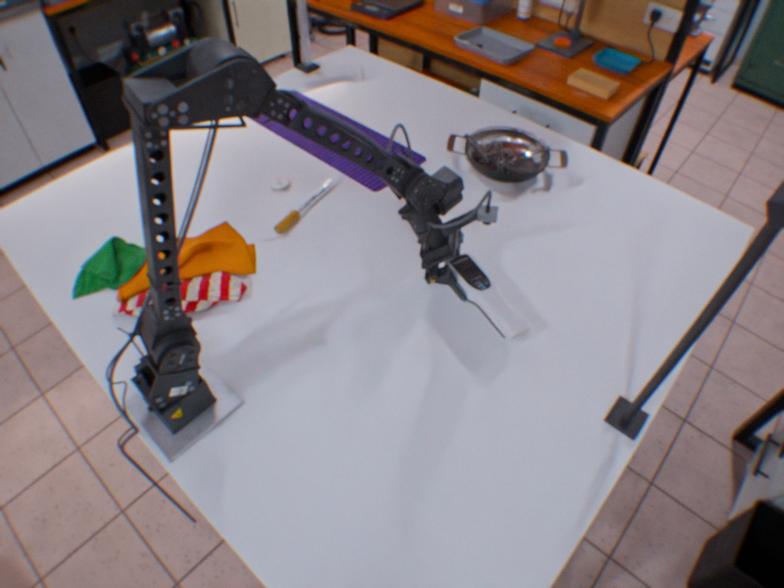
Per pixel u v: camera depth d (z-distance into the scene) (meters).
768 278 2.196
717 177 2.704
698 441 1.667
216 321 0.950
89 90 2.517
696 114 3.172
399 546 0.700
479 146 1.342
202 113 0.501
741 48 3.684
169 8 2.770
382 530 0.714
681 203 1.235
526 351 0.927
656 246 1.126
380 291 1.012
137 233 1.104
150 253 0.602
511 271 1.059
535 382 0.884
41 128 2.354
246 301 0.985
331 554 0.689
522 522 0.726
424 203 0.868
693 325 0.634
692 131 3.022
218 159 1.294
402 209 0.930
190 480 0.750
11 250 1.060
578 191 1.248
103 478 1.522
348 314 0.971
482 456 0.792
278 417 0.826
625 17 1.707
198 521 1.455
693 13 1.548
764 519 1.260
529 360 0.914
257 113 0.570
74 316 0.946
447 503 0.742
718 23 3.272
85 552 1.371
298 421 0.822
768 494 1.256
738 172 2.750
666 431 1.691
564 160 1.252
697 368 1.865
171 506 1.479
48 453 1.563
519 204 1.205
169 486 1.519
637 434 0.809
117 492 1.496
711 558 1.296
